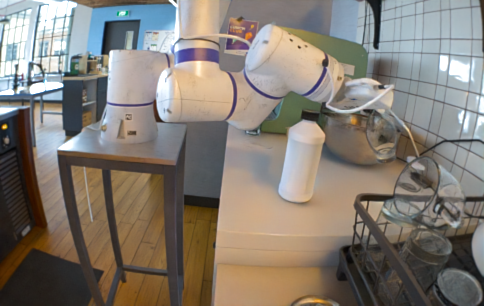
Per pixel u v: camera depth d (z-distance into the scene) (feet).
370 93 1.472
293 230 1.424
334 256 1.446
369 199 1.290
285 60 1.452
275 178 2.101
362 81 1.448
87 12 17.126
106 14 17.354
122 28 18.298
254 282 1.303
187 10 1.477
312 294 1.231
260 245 1.394
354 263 1.277
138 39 18.214
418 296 0.584
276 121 3.422
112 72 2.394
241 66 6.338
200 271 4.927
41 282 3.376
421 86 2.636
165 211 2.430
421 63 2.608
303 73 1.503
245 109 1.713
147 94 2.589
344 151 2.509
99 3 15.713
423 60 2.561
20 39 17.279
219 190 7.301
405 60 2.962
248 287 1.261
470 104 1.800
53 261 4.035
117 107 2.472
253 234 1.370
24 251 3.934
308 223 1.506
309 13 5.953
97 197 6.886
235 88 1.627
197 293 4.326
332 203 1.777
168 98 1.445
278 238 1.384
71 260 4.286
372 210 1.710
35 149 9.254
